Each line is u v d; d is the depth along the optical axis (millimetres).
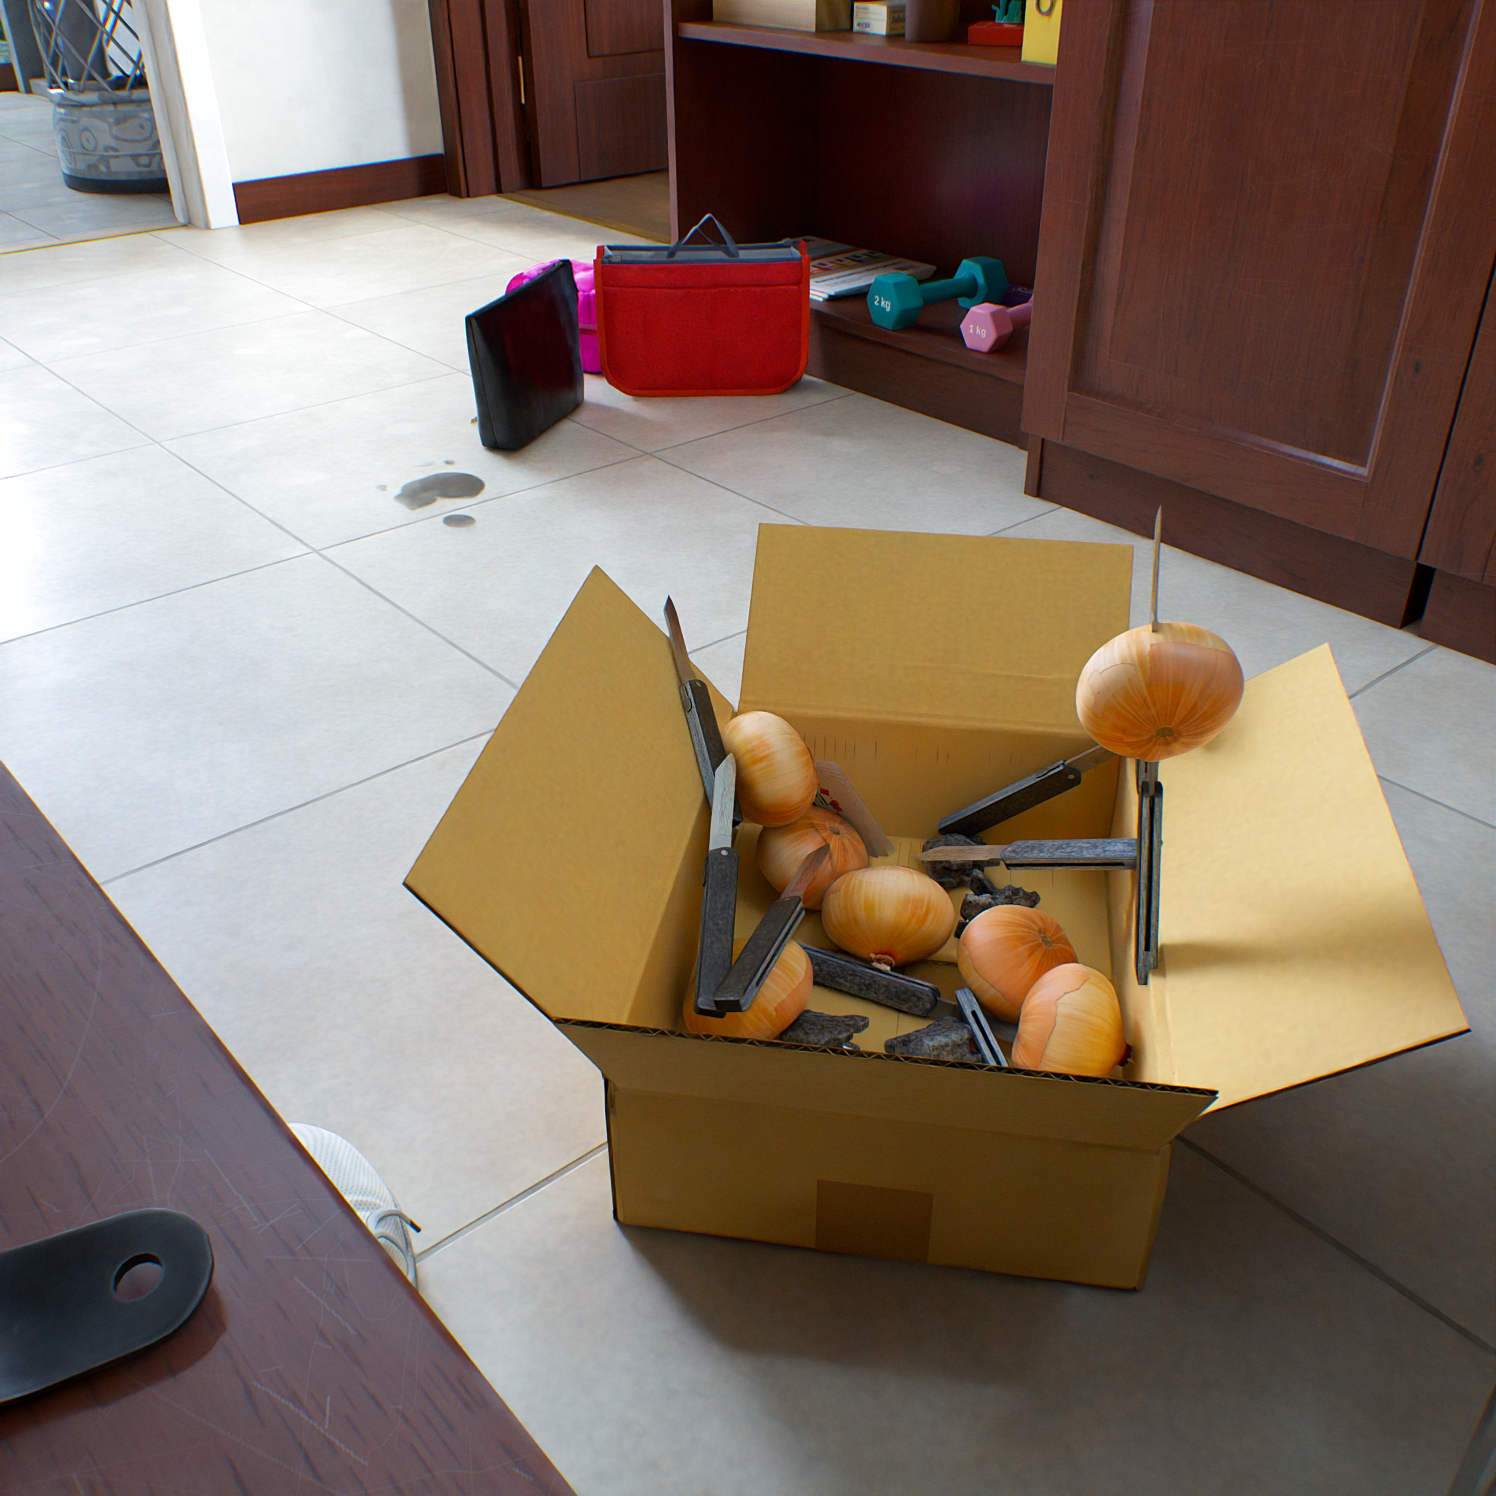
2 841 356
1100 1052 820
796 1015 879
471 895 736
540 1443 695
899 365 1937
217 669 1352
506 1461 218
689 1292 767
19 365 2153
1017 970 892
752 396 2006
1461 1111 871
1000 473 1755
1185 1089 576
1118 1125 656
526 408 1821
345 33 2930
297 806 1158
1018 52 1720
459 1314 756
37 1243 243
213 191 2877
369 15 2946
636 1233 799
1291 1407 708
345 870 1085
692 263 1910
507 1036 932
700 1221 786
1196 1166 837
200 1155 270
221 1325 239
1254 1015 733
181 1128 276
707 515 1652
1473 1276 771
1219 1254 785
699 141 2146
